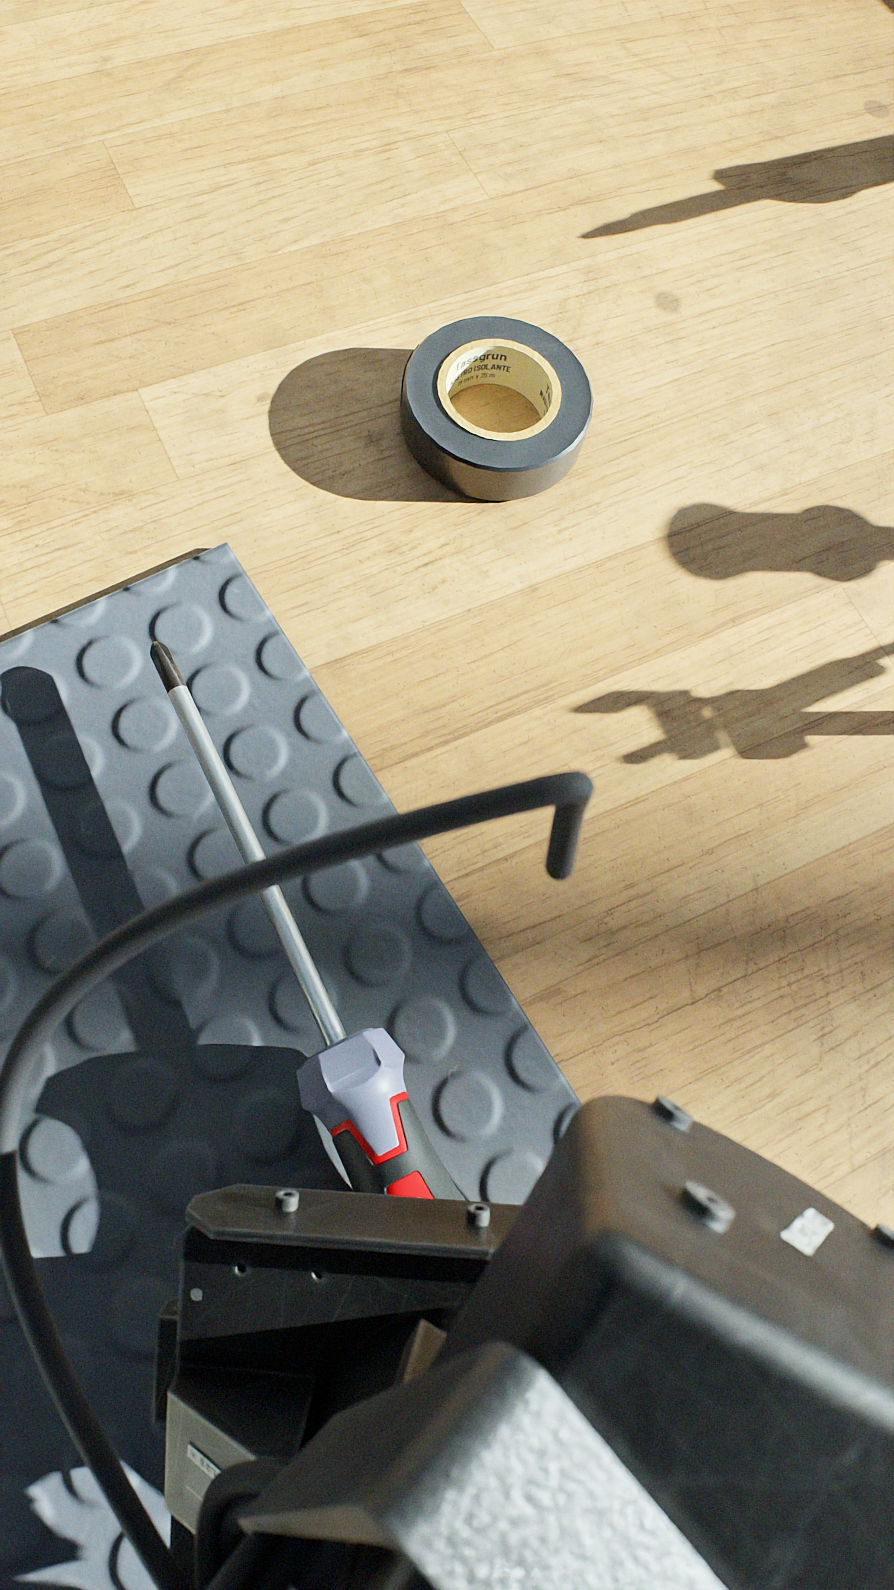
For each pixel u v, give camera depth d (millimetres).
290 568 363
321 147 437
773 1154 309
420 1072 303
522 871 332
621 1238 95
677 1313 92
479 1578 81
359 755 337
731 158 460
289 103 444
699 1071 316
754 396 412
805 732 361
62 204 412
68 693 334
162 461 373
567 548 378
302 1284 207
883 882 344
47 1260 277
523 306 416
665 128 463
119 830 320
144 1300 276
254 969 309
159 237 410
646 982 324
